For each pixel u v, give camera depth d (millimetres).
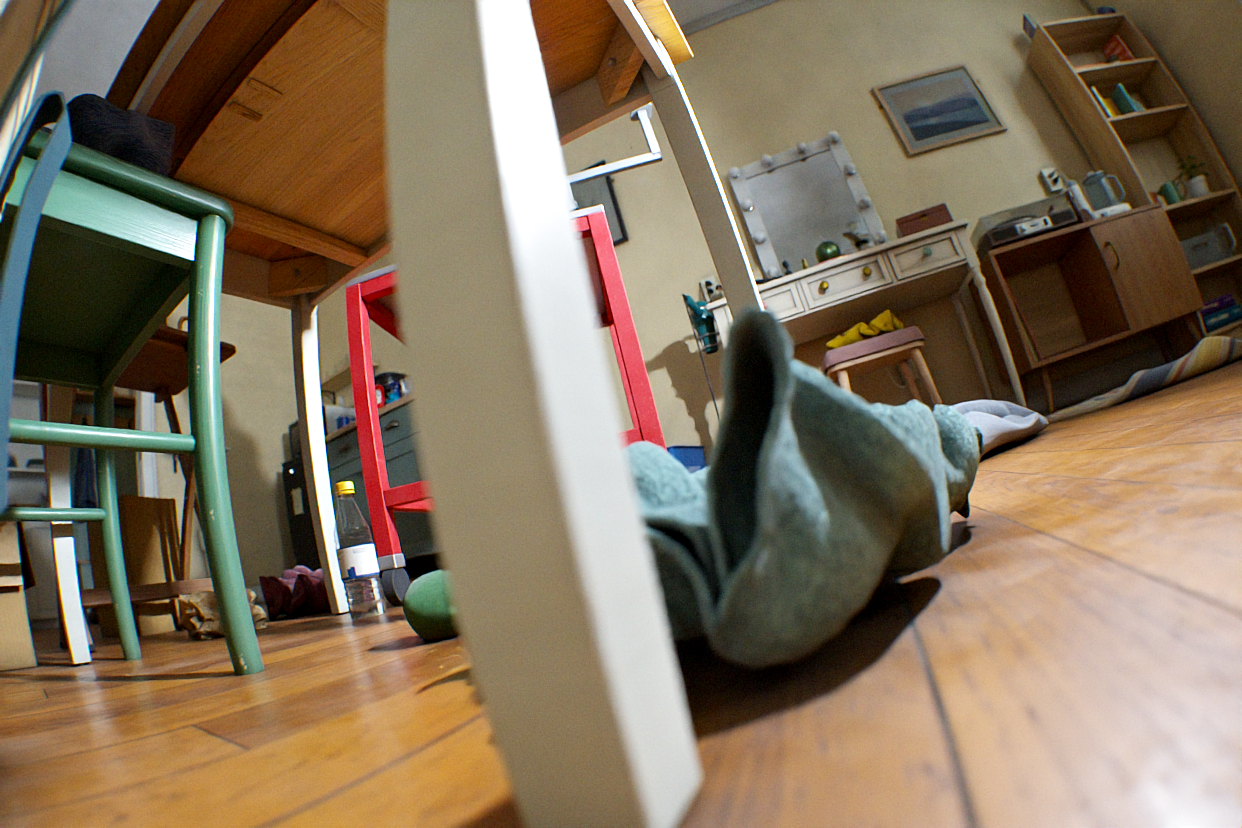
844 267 1746
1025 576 164
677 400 2460
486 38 104
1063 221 1429
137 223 316
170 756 139
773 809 86
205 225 387
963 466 270
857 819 73
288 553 2963
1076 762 58
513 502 89
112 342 487
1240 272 1242
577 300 112
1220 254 1199
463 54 103
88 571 2373
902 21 2051
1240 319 1137
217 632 673
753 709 141
